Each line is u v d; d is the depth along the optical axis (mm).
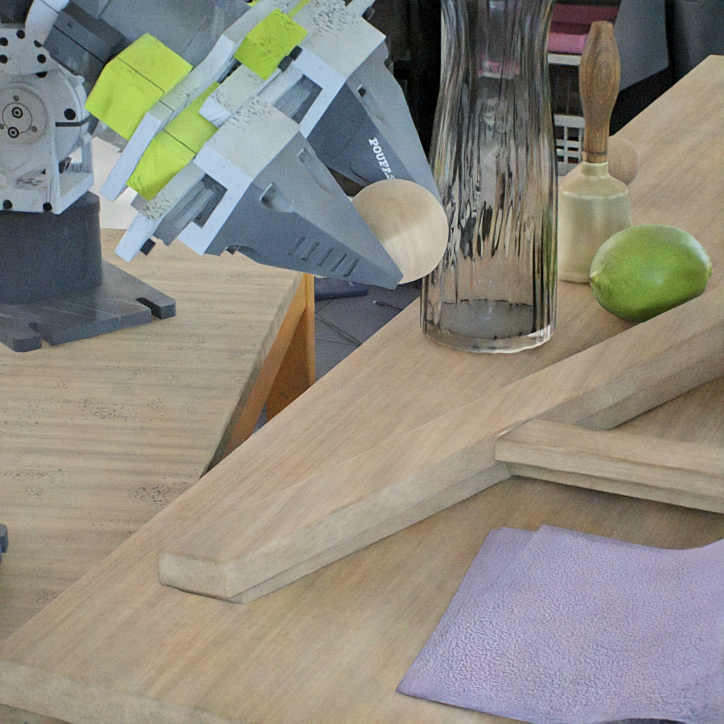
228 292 1332
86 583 778
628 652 707
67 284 1297
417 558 799
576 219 1136
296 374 1468
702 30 2681
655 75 2843
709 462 814
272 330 1272
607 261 1048
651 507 844
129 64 592
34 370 1193
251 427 1212
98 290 1308
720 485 804
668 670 678
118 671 713
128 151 599
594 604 745
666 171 1366
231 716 684
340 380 988
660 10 2709
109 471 1049
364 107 666
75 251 1294
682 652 686
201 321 1276
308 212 613
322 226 617
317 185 624
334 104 669
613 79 1113
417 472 801
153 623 747
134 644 732
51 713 722
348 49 675
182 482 1036
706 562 758
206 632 740
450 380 988
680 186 1329
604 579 765
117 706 706
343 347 3003
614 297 1045
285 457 896
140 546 810
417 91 3631
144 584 777
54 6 629
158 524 830
